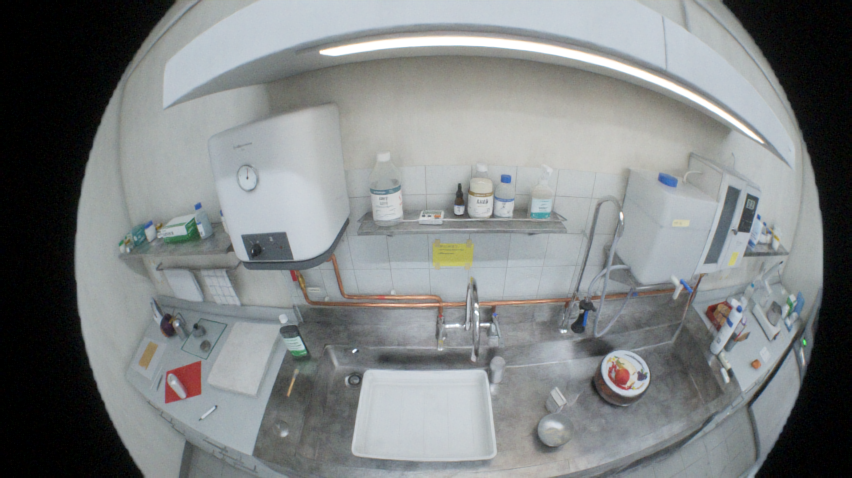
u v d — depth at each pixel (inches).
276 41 11.92
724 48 20.14
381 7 11.68
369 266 44.95
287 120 22.42
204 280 46.09
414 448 37.41
